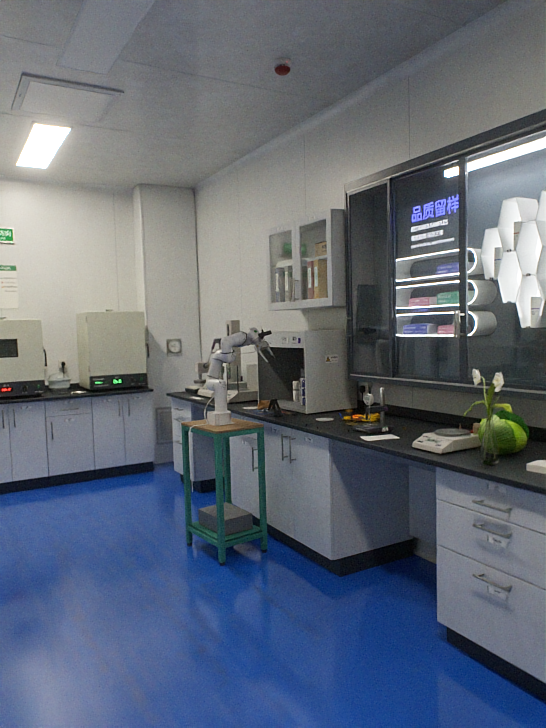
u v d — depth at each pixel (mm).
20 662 2550
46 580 3387
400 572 3357
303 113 4183
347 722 2105
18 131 4385
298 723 2107
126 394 5713
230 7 2771
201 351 6473
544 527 2081
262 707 2201
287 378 4519
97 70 3378
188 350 6391
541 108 2726
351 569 3354
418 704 2193
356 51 3255
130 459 5765
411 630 2721
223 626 2807
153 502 4857
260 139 4736
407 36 3101
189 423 3767
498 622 2286
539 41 2714
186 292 6346
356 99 3878
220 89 3720
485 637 2347
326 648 2590
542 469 2217
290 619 2855
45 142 4627
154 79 3543
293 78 3587
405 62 3408
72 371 6042
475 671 2389
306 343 3799
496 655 2380
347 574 3341
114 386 5702
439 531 2533
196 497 4966
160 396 6258
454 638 2577
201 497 4961
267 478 3878
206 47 3159
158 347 6220
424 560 3516
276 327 4998
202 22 2900
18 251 5731
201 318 6415
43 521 4449
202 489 5098
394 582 3229
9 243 5687
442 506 2508
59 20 2843
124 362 5739
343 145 4040
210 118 4229
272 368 4448
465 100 3106
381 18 2911
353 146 3946
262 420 3793
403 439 2934
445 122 3235
